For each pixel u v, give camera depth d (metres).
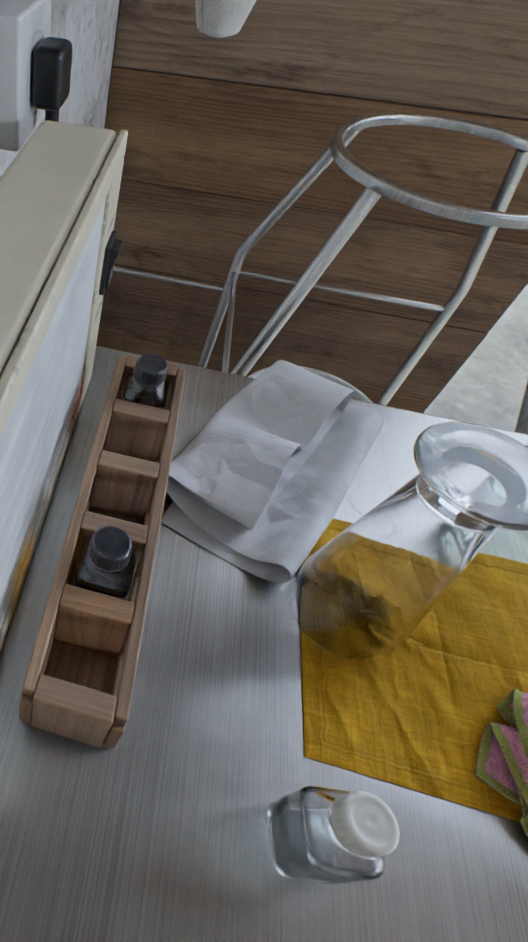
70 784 0.340
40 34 0.409
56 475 0.467
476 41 0.848
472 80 0.881
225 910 0.304
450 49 0.862
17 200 0.321
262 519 0.464
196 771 0.346
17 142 0.421
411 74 0.896
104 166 0.354
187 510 0.464
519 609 0.423
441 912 0.306
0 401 0.217
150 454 0.479
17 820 0.327
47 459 0.409
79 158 0.360
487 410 1.840
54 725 0.334
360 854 0.260
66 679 0.370
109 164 0.356
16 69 0.385
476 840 0.328
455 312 1.151
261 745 0.357
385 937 0.299
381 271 1.132
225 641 0.400
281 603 0.421
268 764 0.350
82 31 0.734
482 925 0.303
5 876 0.310
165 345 1.408
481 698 0.380
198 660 0.391
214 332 1.139
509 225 0.583
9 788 0.337
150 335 1.396
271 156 1.034
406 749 0.357
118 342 1.441
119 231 1.222
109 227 0.420
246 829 0.328
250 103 0.983
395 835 0.258
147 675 0.383
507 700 0.373
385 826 0.260
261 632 0.406
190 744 0.356
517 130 0.910
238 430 0.499
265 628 0.408
